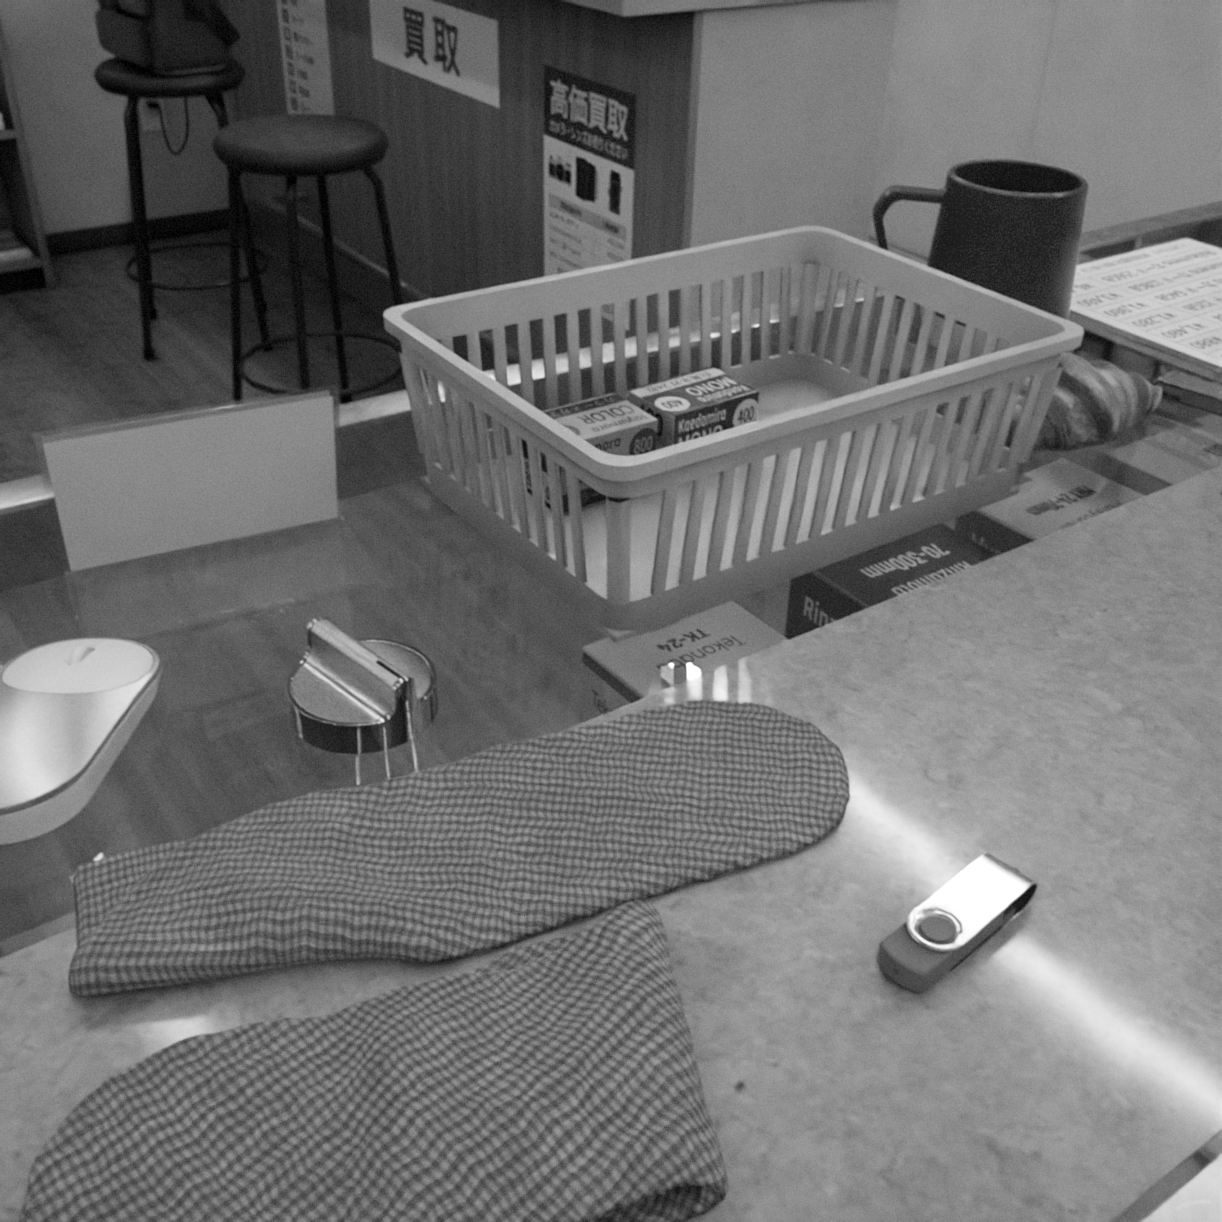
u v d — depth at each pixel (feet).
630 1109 1.071
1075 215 2.478
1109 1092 1.170
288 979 1.246
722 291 2.305
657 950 1.211
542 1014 1.173
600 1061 1.107
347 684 1.565
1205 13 9.218
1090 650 1.758
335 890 1.284
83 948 1.215
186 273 11.819
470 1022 1.164
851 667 1.707
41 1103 1.125
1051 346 1.935
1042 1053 1.203
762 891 1.363
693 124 7.173
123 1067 1.158
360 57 10.072
